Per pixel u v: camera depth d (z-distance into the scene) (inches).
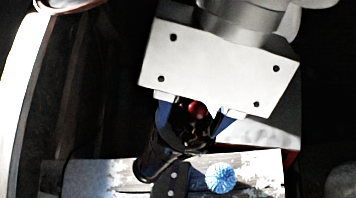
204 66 9.43
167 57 9.30
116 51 61.70
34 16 34.19
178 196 23.88
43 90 50.69
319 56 62.22
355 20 64.67
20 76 29.19
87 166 28.38
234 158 25.61
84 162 28.66
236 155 25.70
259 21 7.76
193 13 9.07
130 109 65.62
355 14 65.59
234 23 7.86
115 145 61.28
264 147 26.77
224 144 28.17
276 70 9.22
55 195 27.22
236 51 8.98
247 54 9.02
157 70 9.64
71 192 27.39
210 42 8.85
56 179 27.37
